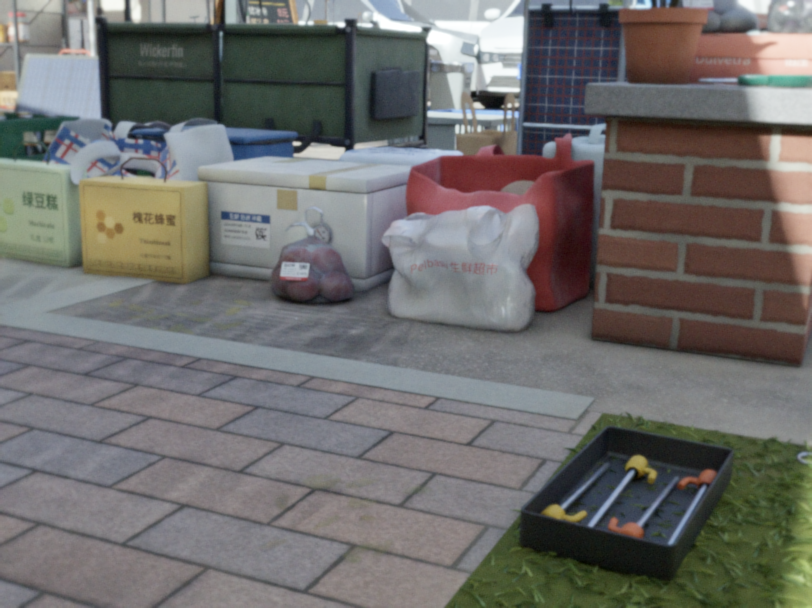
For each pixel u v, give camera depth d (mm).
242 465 1172
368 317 1864
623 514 1058
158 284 2089
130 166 2356
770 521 1061
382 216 2095
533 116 2729
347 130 2722
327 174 2062
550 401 1414
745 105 1541
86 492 1089
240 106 2861
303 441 1250
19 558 943
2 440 1228
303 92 2773
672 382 1524
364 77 2757
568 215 1937
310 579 919
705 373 1573
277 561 950
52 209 2220
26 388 1421
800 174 1555
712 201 1617
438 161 2160
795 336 1607
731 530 1038
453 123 4180
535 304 1931
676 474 1168
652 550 921
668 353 1679
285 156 2656
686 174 1625
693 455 1174
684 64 1661
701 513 1012
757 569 958
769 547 1003
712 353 1665
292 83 2782
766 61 1788
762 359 1635
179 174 2242
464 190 2189
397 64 2933
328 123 2761
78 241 2243
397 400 1411
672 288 1671
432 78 8146
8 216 2289
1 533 991
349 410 1365
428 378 1503
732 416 1381
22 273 2159
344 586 908
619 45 2606
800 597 909
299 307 1926
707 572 943
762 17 2230
